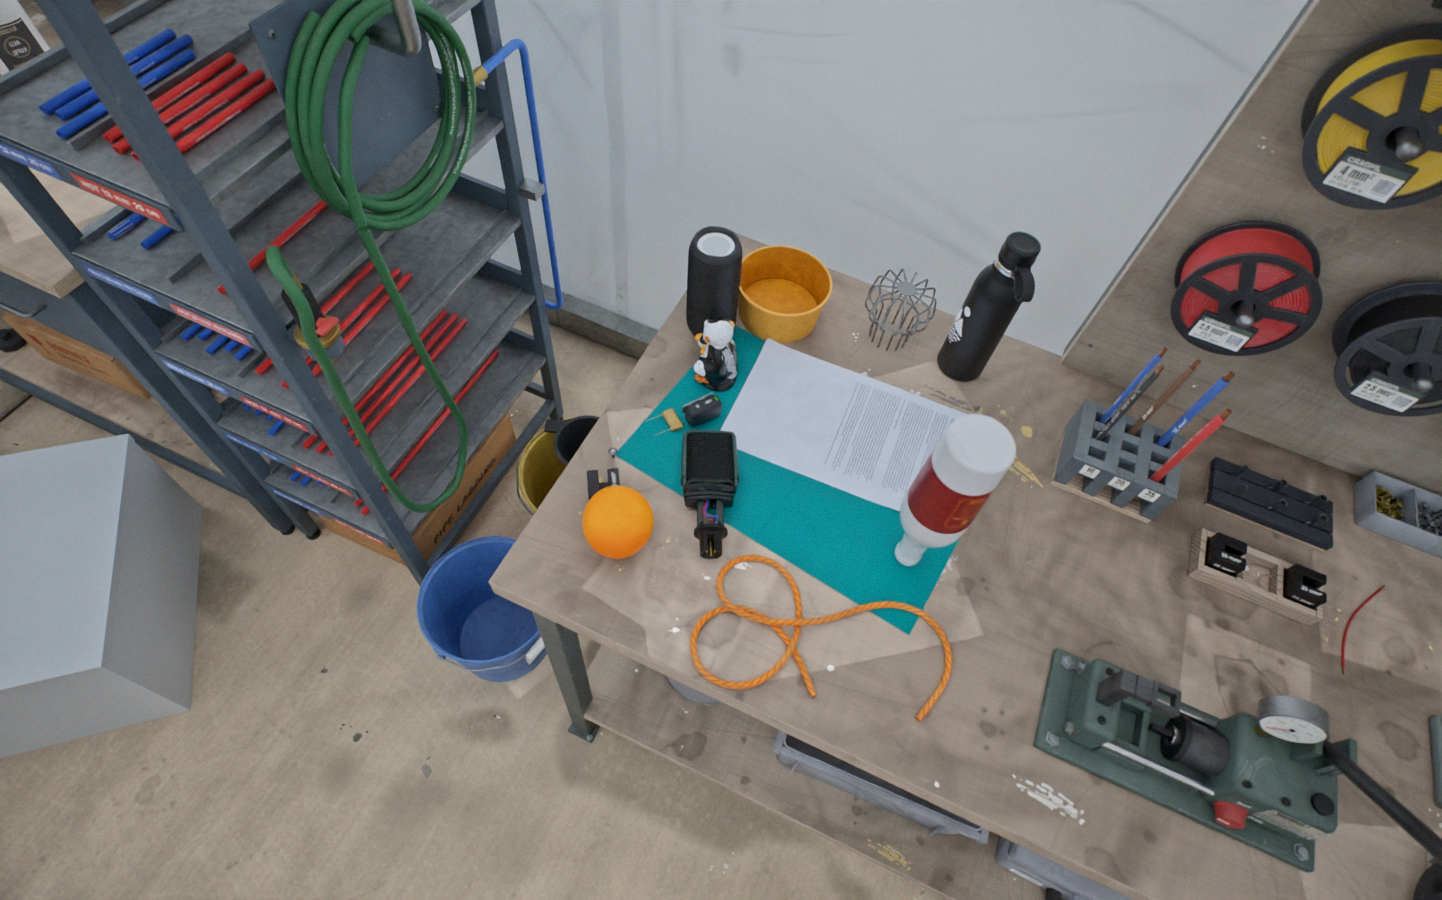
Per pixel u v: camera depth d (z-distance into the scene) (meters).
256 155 0.936
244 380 1.279
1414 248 0.899
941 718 0.922
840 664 0.946
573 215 2.038
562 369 2.267
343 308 1.379
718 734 1.560
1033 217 1.494
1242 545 1.036
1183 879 0.850
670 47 1.538
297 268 1.133
